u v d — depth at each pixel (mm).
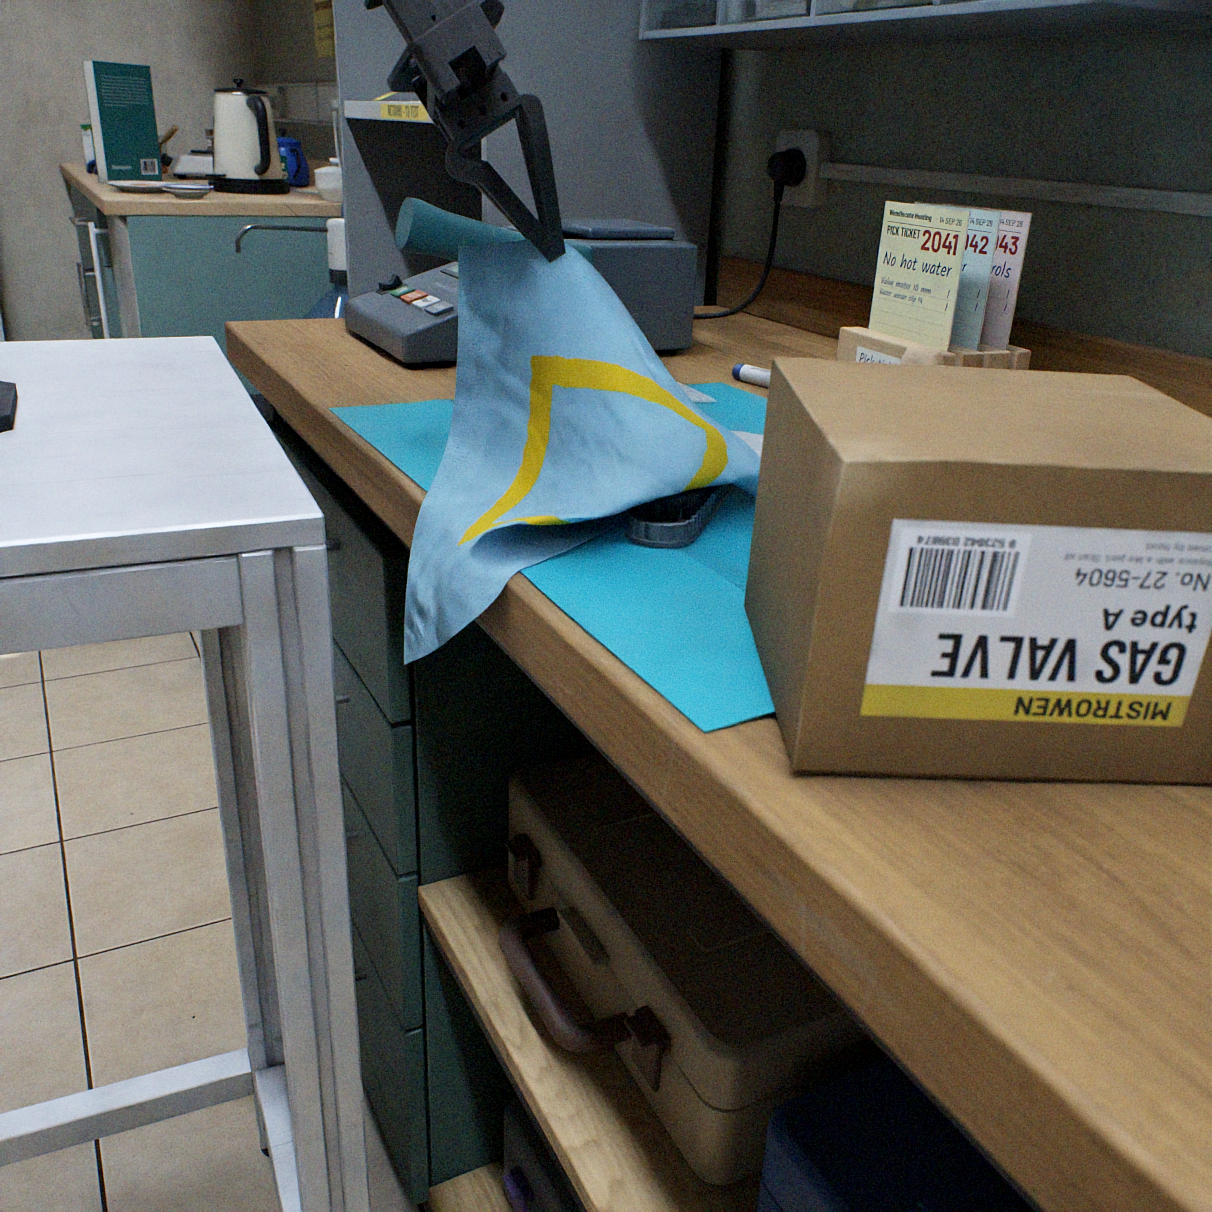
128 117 2674
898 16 866
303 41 3025
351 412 818
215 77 3503
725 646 473
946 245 880
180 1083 1167
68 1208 1180
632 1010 732
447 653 863
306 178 2896
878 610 355
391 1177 1233
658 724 419
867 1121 595
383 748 898
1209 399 841
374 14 1675
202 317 2398
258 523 518
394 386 906
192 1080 1171
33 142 3345
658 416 584
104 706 2162
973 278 896
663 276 1044
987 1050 284
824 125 1212
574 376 592
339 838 603
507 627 545
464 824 934
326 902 615
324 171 2441
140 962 1523
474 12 481
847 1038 674
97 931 1576
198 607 524
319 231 2268
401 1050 1015
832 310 1211
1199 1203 236
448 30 481
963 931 313
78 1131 1127
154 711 2152
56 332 3564
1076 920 319
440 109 533
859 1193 554
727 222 1401
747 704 426
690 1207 666
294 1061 649
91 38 3315
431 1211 1197
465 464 634
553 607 508
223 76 3512
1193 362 848
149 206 2270
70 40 3293
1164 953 308
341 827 601
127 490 548
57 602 496
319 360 987
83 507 522
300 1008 636
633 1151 700
